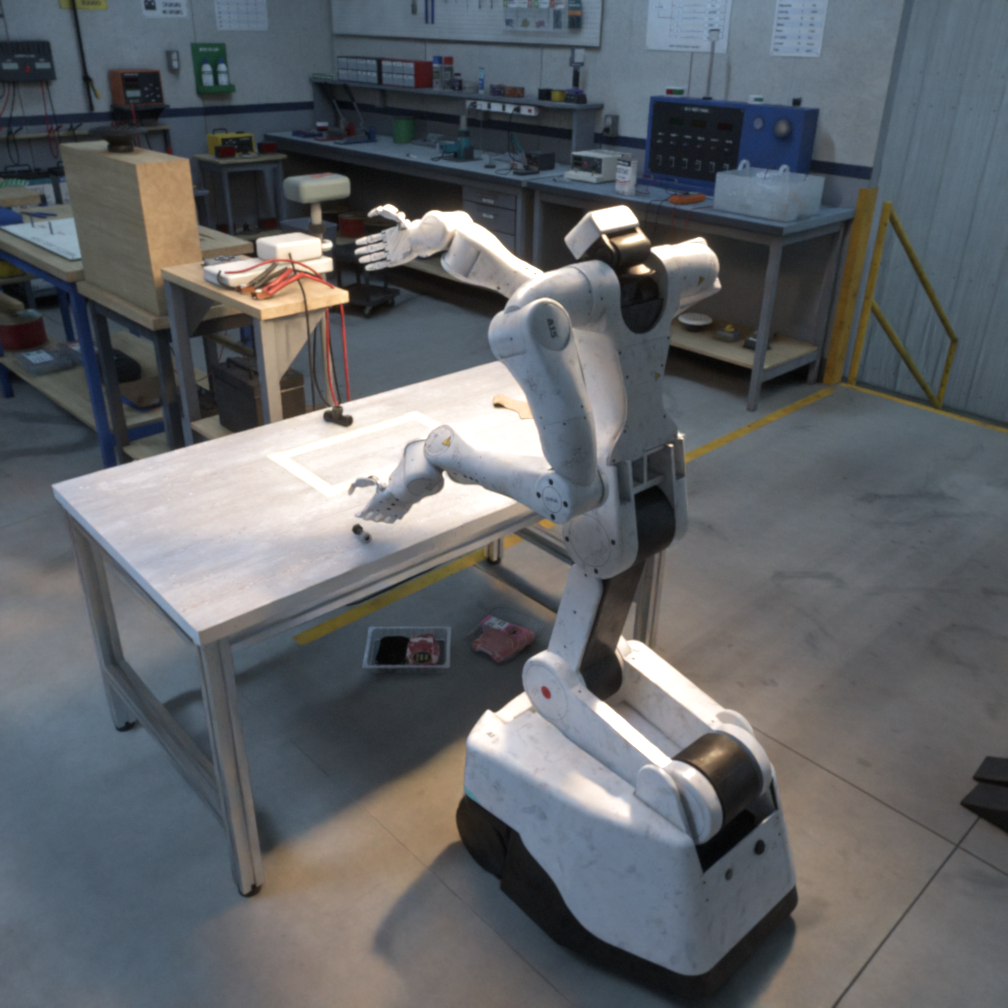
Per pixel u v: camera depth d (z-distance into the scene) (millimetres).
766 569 3251
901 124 7363
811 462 4044
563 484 1448
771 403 4657
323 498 2119
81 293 3293
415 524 2019
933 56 7021
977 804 2250
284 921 1961
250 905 1995
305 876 2064
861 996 1834
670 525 1733
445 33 6083
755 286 5035
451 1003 1806
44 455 3971
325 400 2921
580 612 1843
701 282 1668
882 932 1963
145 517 2025
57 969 1855
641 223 5451
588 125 5363
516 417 2565
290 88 6891
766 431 4340
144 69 6034
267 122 6858
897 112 7351
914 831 2210
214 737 1823
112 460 3746
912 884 2074
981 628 2957
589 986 1842
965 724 2550
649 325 1605
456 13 5958
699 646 2846
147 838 2151
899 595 3118
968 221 7227
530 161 5431
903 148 7408
